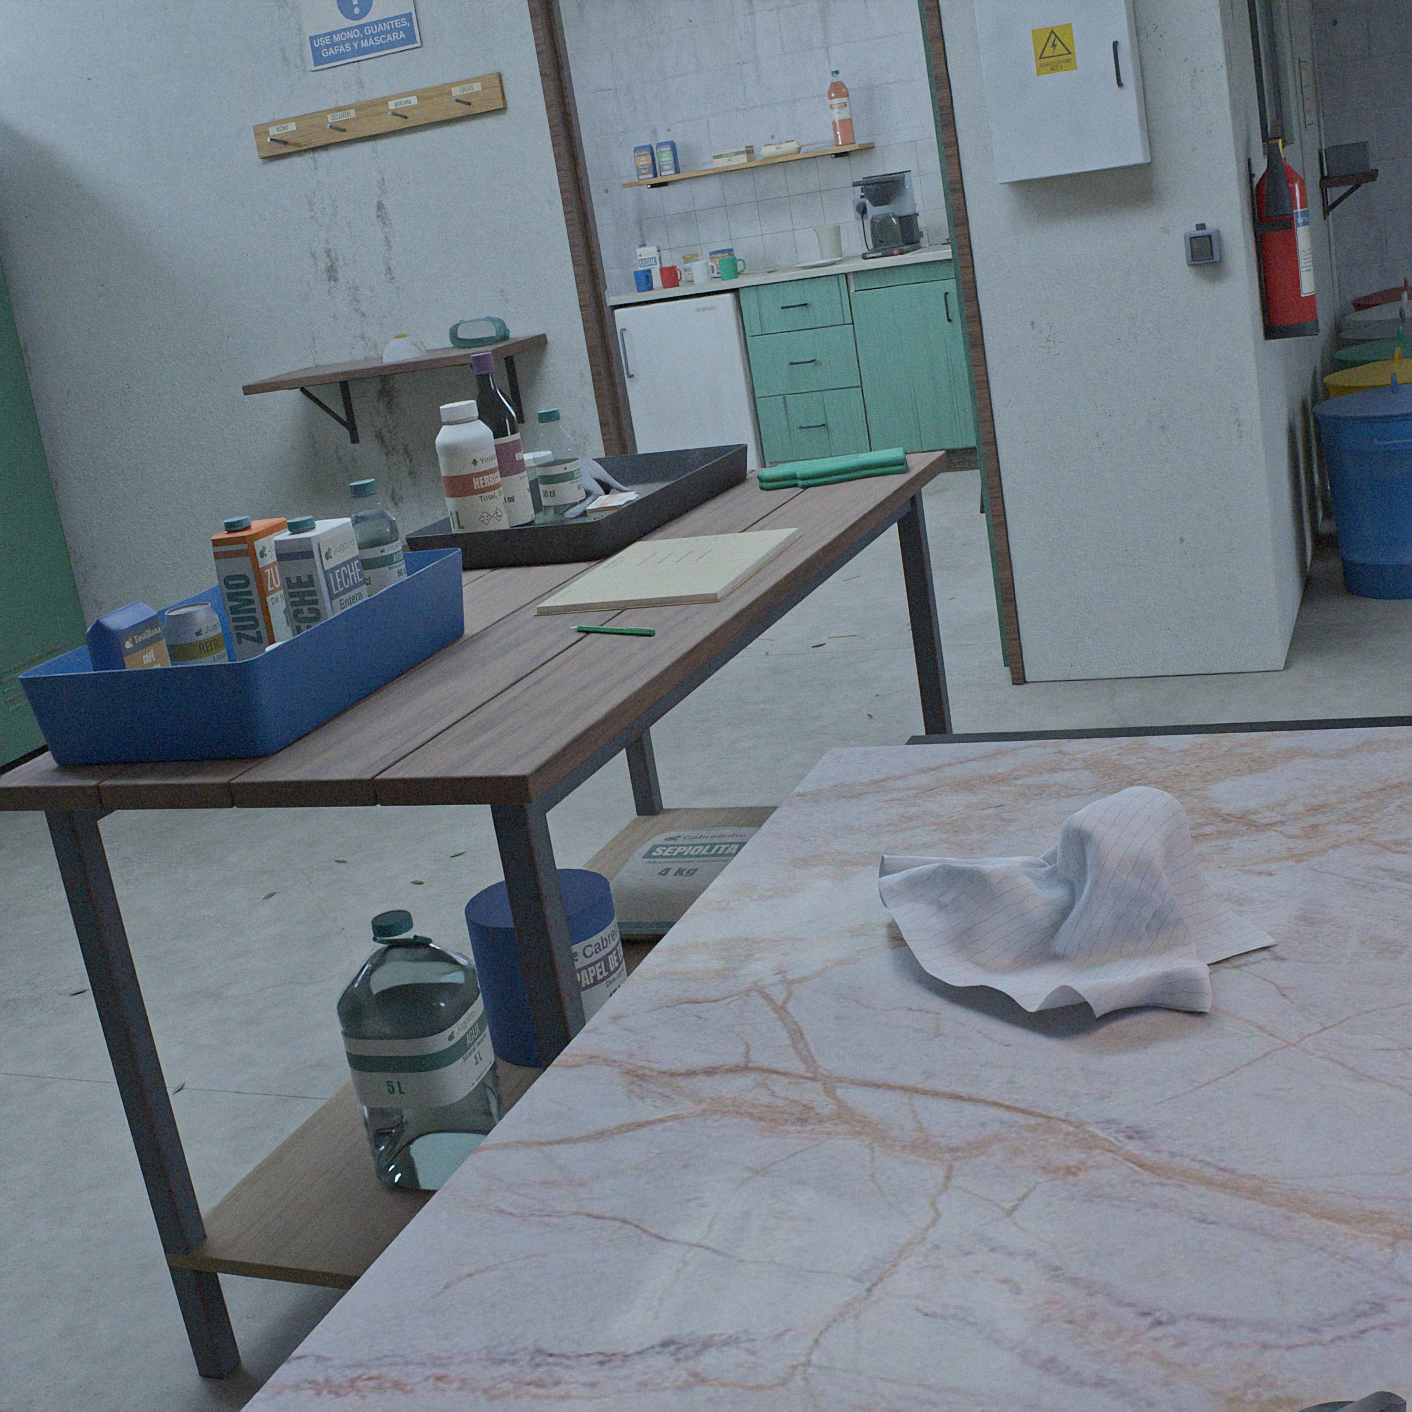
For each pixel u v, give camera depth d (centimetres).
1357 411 456.1
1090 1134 73.7
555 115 452.4
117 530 545.1
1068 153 398.5
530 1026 248.1
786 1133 78.0
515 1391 63.4
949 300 728.5
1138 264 410.0
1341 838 98.3
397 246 481.3
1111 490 427.3
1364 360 542.8
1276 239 417.7
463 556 275.3
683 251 828.3
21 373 524.7
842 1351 62.7
